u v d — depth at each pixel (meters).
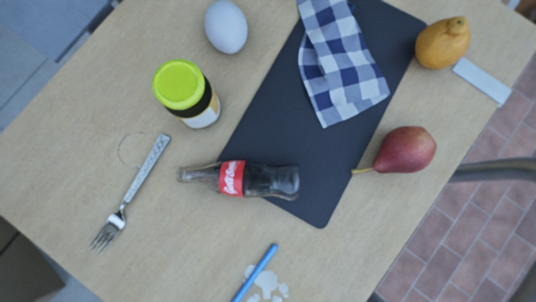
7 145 0.397
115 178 0.393
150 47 0.418
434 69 0.399
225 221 0.387
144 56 0.416
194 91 0.296
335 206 0.387
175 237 0.383
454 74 0.417
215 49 0.419
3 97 1.181
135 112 0.405
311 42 0.416
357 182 0.395
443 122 0.408
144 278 0.376
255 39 0.421
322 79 0.399
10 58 1.203
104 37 0.420
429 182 0.396
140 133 0.401
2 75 1.193
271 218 0.388
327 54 0.396
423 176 0.397
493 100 0.412
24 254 1.035
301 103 0.405
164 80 0.298
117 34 0.420
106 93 0.409
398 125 0.406
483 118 0.409
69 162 0.395
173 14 0.425
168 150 0.399
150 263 0.379
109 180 0.392
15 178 0.392
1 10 0.599
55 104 0.406
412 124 0.407
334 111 0.403
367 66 0.400
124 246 0.381
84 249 0.380
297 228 0.386
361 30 0.421
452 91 0.414
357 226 0.387
